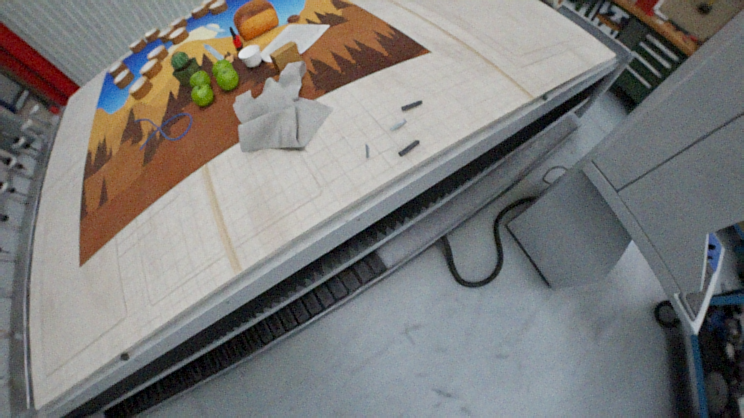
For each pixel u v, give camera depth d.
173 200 0.567
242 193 0.567
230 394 1.025
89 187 0.602
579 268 0.920
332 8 0.915
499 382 1.042
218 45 0.857
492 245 1.316
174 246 0.518
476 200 1.270
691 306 0.456
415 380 1.072
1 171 1.123
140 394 0.823
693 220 0.368
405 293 1.236
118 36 1.490
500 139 0.768
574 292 1.190
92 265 0.493
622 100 1.843
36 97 1.622
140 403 0.809
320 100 0.672
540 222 1.046
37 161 0.713
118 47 1.565
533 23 0.902
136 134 0.679
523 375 1.044
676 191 0.390
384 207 0.645
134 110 0.739
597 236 0.758
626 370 0.973
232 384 1.047
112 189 0.591
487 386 1.039
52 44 1.095
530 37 0.840
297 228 0.531
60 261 0.495
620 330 1.072
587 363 1.026
